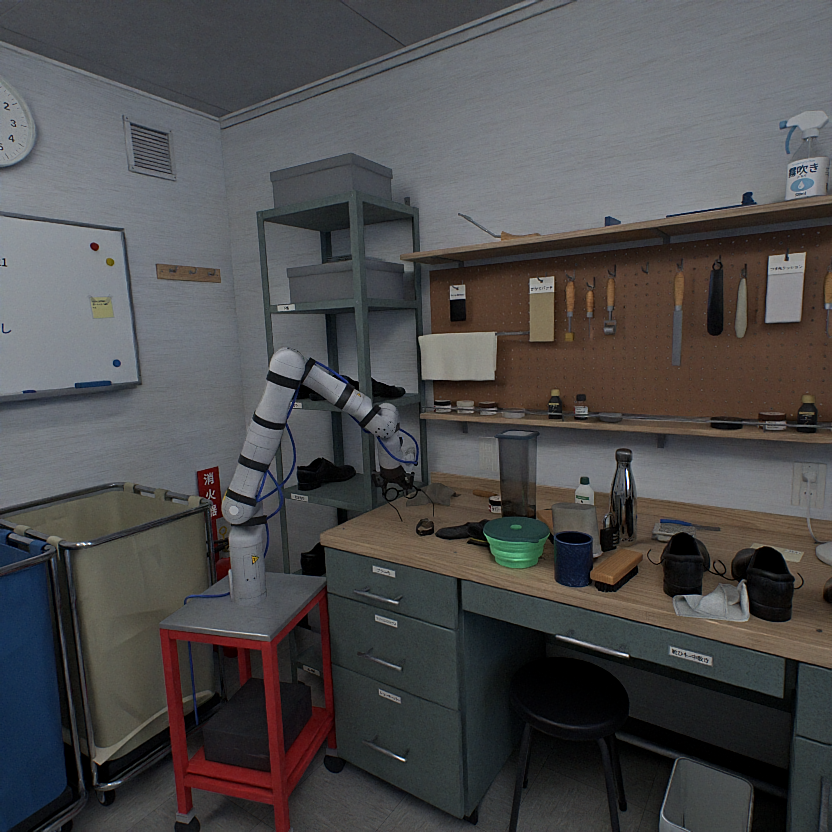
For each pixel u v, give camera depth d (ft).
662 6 5.170
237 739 5.218
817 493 5.019
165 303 7.983
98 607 5.402
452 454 7.104
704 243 5.179
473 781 5.234
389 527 5.649
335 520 8.418
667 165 5.322
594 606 4.085
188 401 8.358
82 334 7.058
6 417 6.471
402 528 5.606
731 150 5.031
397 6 5.806
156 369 7.921
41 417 6.764
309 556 7.201
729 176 5.065
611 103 5.514
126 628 5.633
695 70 5.097
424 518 5.883
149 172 7.648
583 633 4.170
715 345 5.246
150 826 5.535
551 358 6.132
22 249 6.486
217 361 8.735
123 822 5.596
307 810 5.632
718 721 5.790
